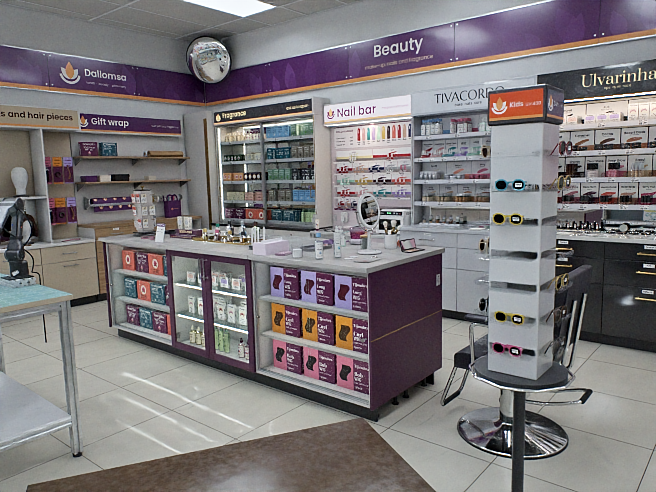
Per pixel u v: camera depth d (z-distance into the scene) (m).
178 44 7.294
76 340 4.758
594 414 3.084
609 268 4.149
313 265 3.084
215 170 7.237
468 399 3.329
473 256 4.861
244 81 7.113
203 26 6.693
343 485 1.687
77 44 6.244
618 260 4.103
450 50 5.217
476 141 5.133
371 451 1.889
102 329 5.085
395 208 5.813
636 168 4.174
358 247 3.641
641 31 4.191
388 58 5.670
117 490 1.691
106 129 6.451
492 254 1.905
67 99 6.195
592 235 4.275
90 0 5.610
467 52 5.111
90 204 6.309
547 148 1.789
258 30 6.866
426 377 3.598
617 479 2.438
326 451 1.896
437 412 3.160
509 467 2.559
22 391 3.037
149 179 6.844
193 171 7.386
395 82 5.673
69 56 6.163
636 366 3.805
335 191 6.318
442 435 2.884
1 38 5.631
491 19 4.928
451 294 5.048
